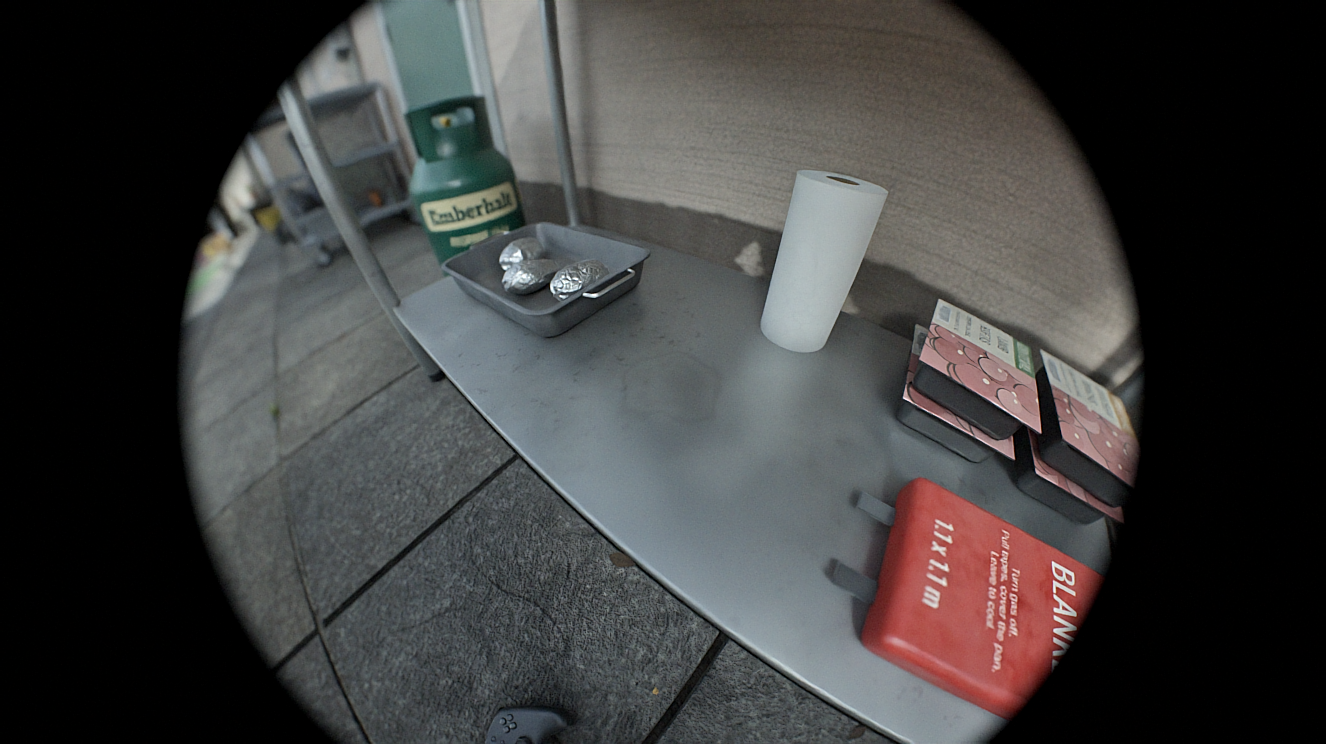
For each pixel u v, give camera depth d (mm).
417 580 399
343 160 1168
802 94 394
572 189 752
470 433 599
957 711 147
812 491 293
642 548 258
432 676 311
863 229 304
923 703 157
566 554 447
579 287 487
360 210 1612
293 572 368
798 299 386
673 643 365
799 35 337
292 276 1320
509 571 424
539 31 557
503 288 571
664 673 339
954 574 188
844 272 345
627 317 498
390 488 503
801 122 423
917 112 316
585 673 336
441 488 512
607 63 537
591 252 618
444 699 293
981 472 294
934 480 293
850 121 379
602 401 375
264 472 493
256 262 1711
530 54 616
